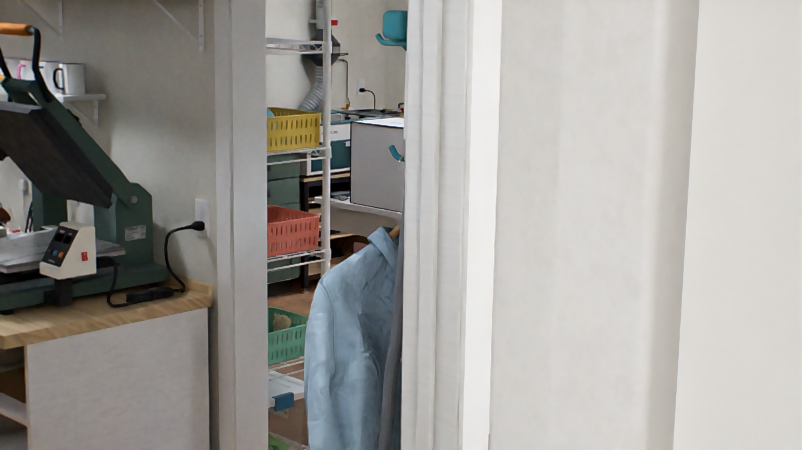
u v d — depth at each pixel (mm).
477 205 1943
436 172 1957
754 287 282
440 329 2003
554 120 299
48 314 3517
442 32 1922
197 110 3751
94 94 4055
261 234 3775
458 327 1975
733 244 284
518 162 310
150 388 3660
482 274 1973
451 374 1998
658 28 276
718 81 282
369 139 5390
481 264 1968
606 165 289
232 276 3725
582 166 294
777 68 272
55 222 4094
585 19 288
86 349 3485
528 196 309
